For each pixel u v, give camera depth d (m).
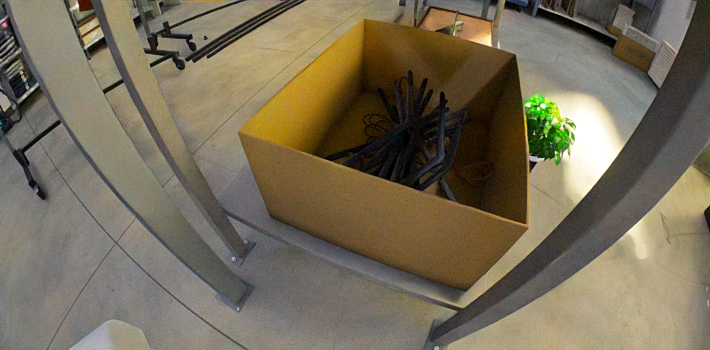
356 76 0.880
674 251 0.674
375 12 2.188
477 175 0.707
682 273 0.595
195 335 0.607
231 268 0.754
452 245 0.410
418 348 0.611
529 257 0.288
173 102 1.333
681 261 0.633
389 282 0.528
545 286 0.261
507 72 0.712
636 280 0.641
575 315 0.614
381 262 0.553
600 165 1.030
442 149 0.605
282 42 1.773
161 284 0.695
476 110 0.840
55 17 0.155
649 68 1.910
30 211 0.798
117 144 0.283
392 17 1.508
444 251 0.431
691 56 0.081
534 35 2.091
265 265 0.767
